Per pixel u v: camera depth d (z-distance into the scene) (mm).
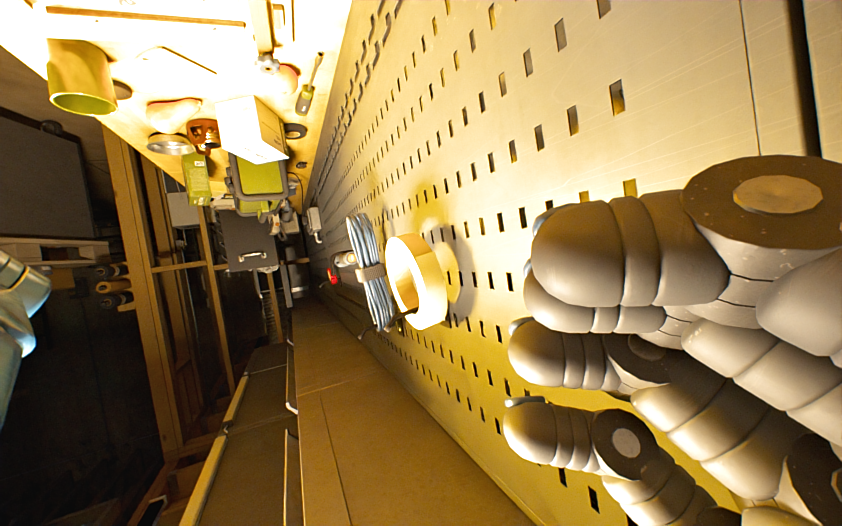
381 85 451
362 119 565
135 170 2279
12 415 4895
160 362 2251
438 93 312
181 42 523
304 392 649
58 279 2246
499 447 313
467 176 289
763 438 65
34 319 5020
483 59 243
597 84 165
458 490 334
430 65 317
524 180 224
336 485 368
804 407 54
